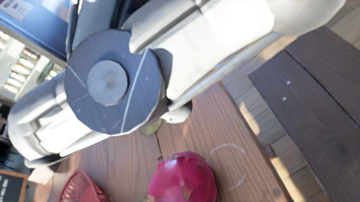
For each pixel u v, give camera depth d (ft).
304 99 1.860
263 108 3.735
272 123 3.504
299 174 2.881
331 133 1.588
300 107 1.855
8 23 4.635
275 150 3.274
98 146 1.861
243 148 0.991
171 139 1.321
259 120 3.687
